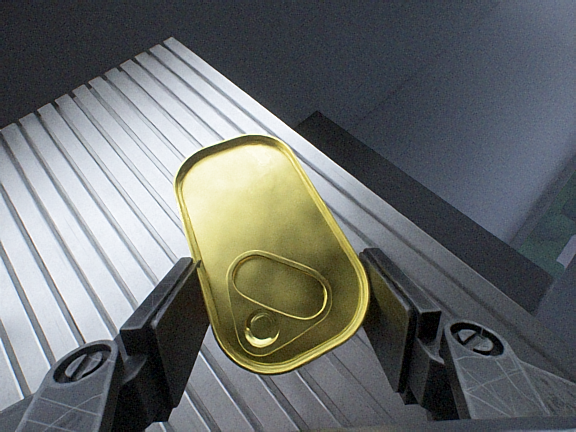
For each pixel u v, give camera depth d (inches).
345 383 10.52
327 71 56.87
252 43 37.98
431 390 2.18
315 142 60.94
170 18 28.23
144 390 2.14
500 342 1.98
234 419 10.17
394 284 2.73
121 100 18.05
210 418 10.60
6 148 16.97
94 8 23.37
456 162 84.13
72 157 16.08
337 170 14.87
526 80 98.32
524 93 95.57
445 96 96.57
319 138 61.40
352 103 78.05
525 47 106.21
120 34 26.03
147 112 17.46
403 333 2.41
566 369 10.45
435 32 87.05
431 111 93.75
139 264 13.12
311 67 51.85
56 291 12.97
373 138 89.65
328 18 45.79
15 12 20.30
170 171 15.33
